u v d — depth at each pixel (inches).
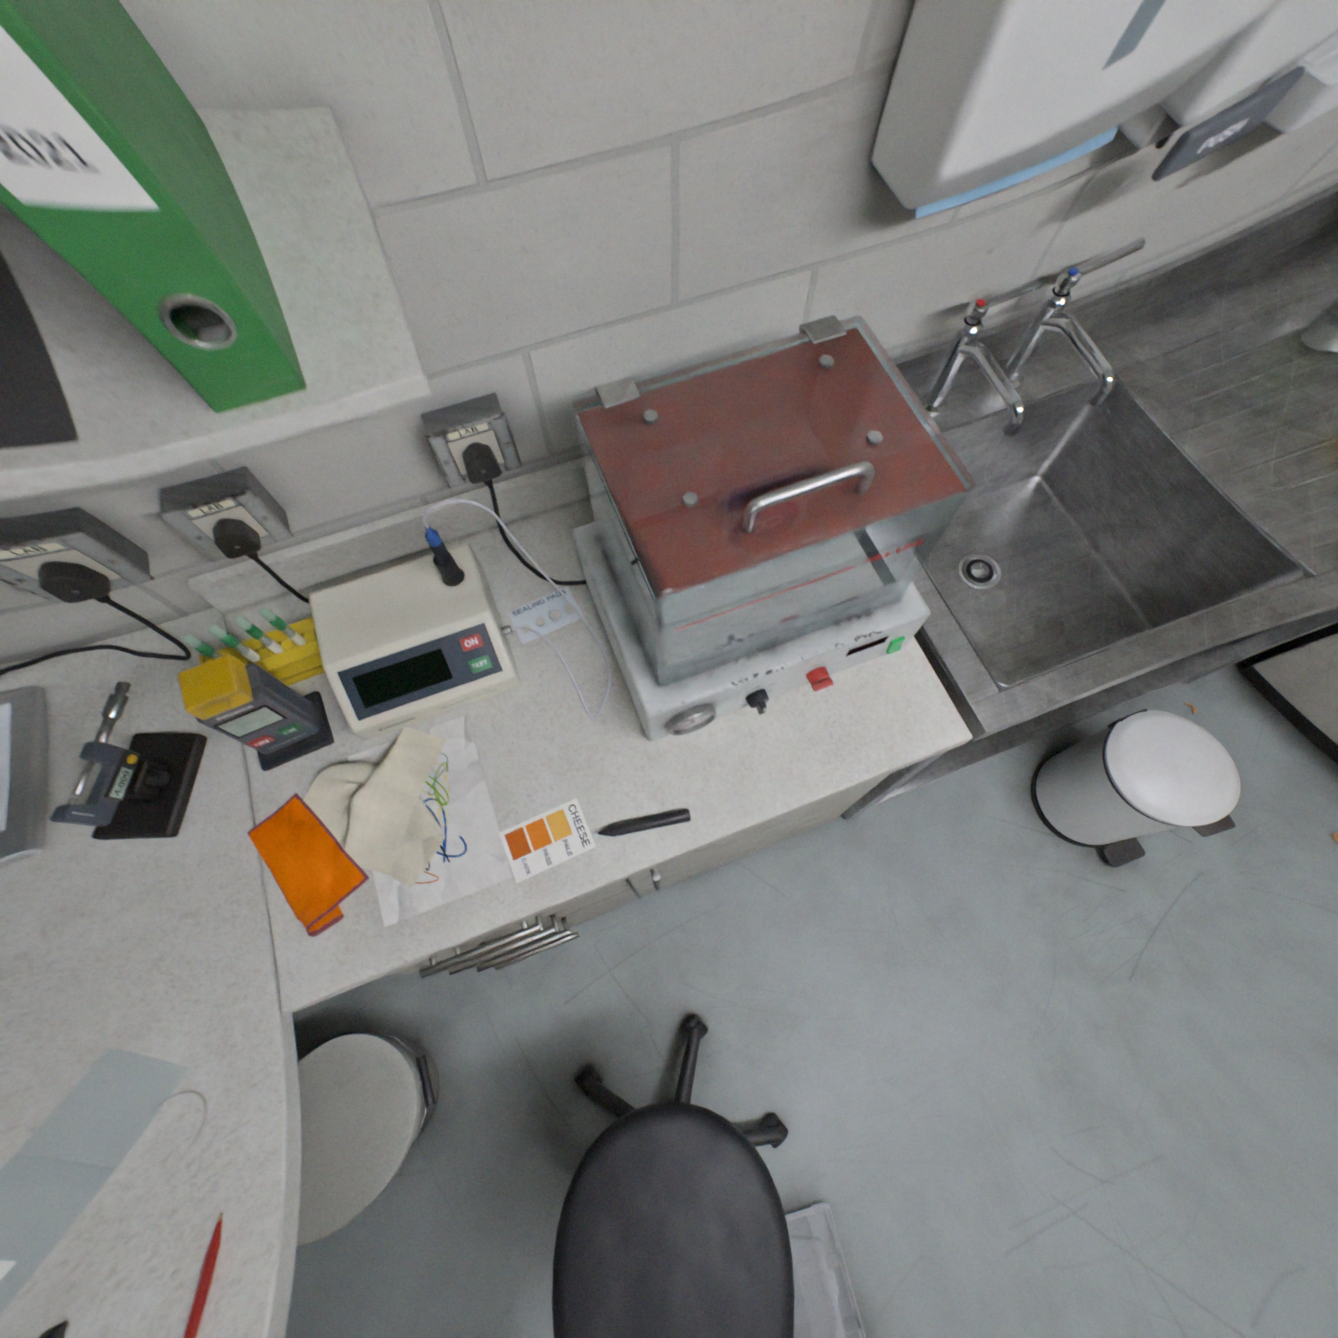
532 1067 63.22
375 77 23.56
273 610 42.10
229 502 33.61
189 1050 33.12
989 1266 58.36
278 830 36.65
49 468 18.06
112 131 14.00
